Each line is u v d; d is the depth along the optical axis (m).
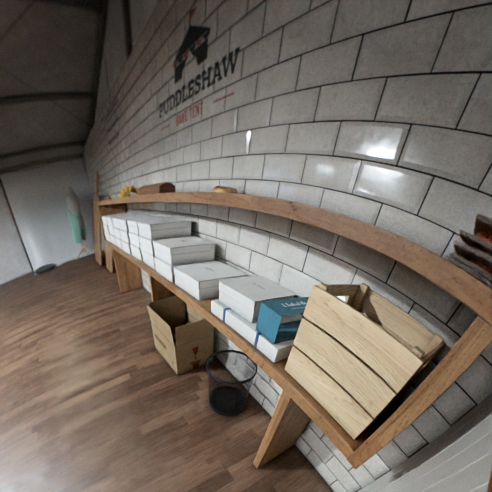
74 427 1.154
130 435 1.156
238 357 1.176
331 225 0.271
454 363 0.227
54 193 2.157
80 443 1.104
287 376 0.613
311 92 0.212
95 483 0.997
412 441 0.590
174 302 1.368
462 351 0.209
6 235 2.184
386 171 0.260
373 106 0.168
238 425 1.241
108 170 1.447
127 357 1.496
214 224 0.848
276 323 0.560
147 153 0.848
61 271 2.776
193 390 1.356
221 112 0.400
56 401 1.246
